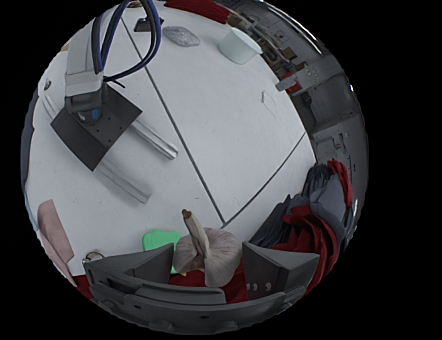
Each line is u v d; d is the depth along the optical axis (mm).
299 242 226
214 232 109
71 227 231
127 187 306
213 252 91
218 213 451
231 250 94
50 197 215
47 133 234
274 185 608
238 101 617
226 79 623
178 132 444
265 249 75
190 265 94
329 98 3981
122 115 328
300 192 752
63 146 264
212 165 465
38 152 208
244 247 100
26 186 147
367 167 2215
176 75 485
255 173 556
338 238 141
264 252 70
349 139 2496
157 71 451
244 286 176
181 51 537
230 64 692
